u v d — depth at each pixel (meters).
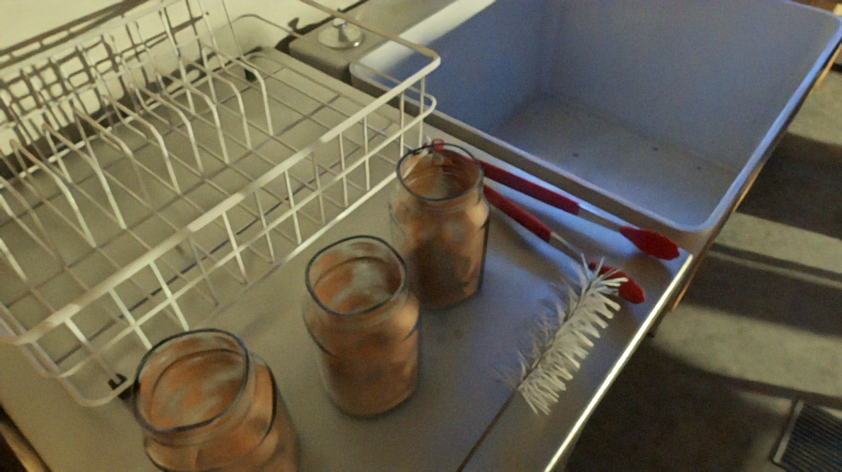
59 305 0.508
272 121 0.686
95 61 0.642
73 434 0.428
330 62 0.794
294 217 0.488
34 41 0.586
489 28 1.016
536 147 1.146
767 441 1.305
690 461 1.277
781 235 1.725
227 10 0.691
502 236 0.555
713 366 1.434
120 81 0.675
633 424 1.336
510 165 0.626
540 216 0.573
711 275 1.627
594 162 1.113
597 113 1.215
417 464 0.409
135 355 0.473
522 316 0.493
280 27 0.688
